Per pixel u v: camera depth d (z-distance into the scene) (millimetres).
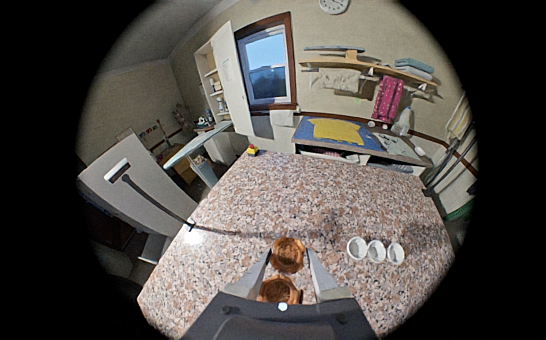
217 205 485
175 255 277
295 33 587
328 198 451
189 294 173
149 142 1190
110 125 519
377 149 543
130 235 804
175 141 1690
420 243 169
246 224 405
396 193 374
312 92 942
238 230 386
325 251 289
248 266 278
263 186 555
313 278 72
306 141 714
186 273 231
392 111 559
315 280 64
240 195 524
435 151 563
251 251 320
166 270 217
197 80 1224
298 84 936
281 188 532
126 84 557
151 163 717
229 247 331
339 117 998
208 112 1511
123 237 725
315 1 321
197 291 189
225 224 407
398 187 395
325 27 472
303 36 589
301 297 63
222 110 1399
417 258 140
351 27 391
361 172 530
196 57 812
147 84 867
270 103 1228
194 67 1066
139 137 1004
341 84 635
